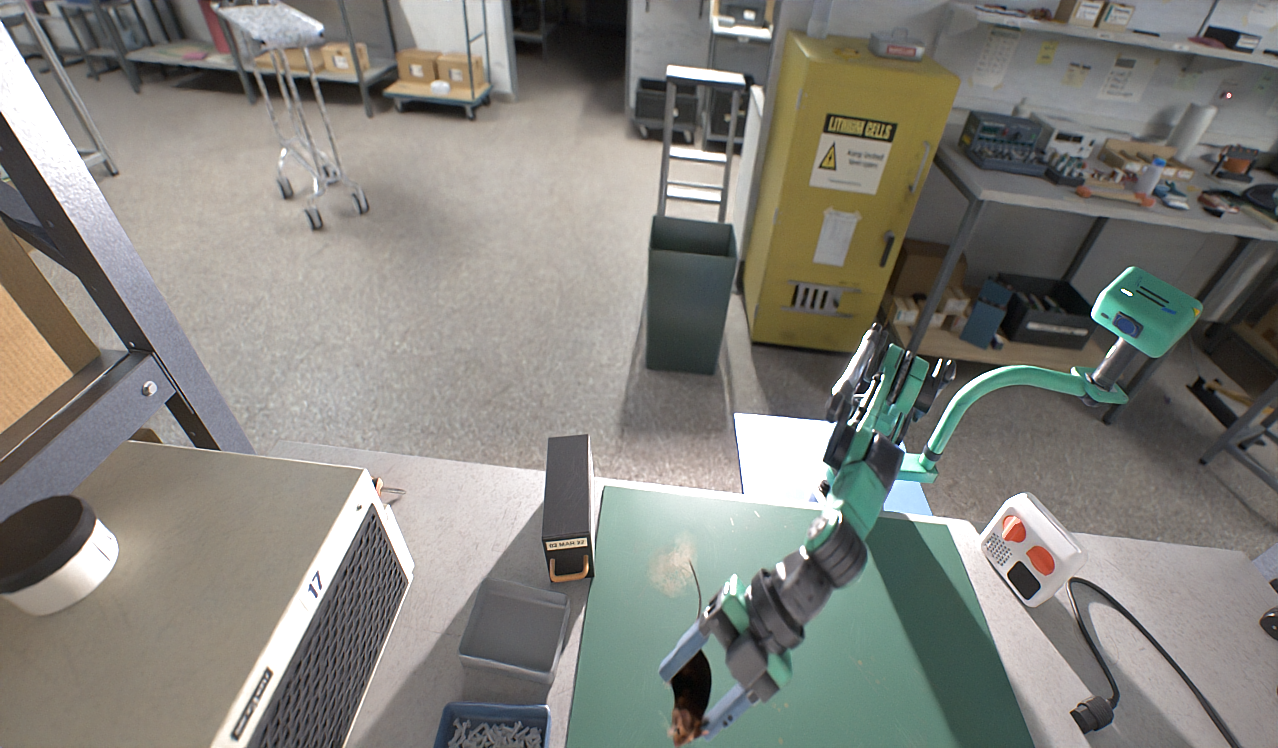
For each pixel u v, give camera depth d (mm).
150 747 353
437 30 4491
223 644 403
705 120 4163
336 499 503
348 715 525
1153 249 2562
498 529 728
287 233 2871
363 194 3058
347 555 504
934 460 861
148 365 641
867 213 2023
